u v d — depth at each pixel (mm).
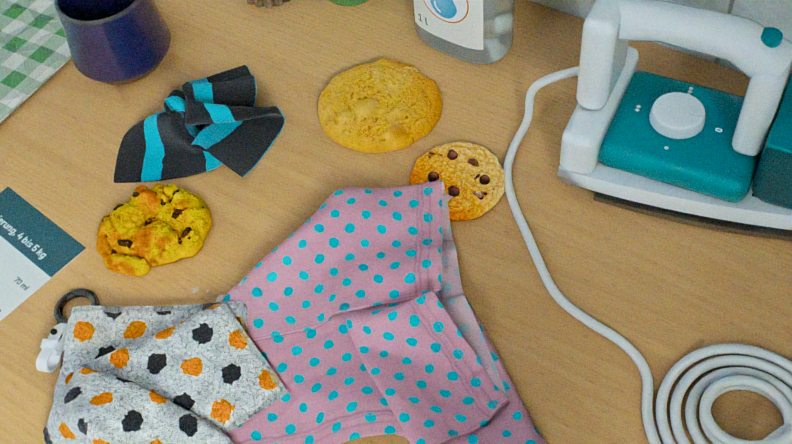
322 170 765
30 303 710
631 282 676
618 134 698
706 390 604
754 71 616
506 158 748
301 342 664
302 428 625
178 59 860
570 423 615
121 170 781
